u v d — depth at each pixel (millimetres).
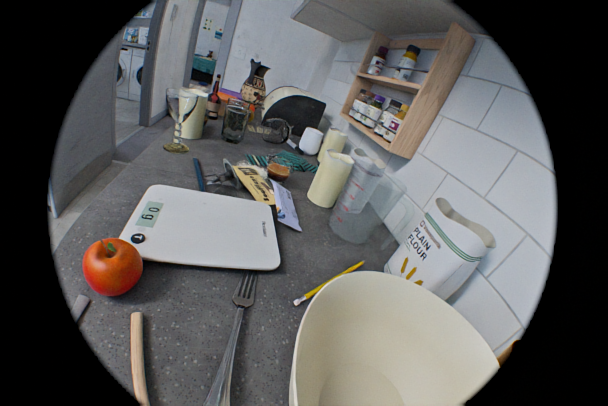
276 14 1429
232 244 323
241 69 1604
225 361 198
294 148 860
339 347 246
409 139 521
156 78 2495
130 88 3127
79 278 211
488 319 314
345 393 216
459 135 433
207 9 5845
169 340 206
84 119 1241
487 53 376
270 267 313
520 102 313
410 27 581
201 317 239
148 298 231
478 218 369
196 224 330
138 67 2950
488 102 376
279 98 991
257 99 1172
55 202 1091
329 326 242
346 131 931
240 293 283
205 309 248
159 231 293
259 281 309
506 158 336
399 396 228
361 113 697
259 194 468
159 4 1899
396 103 582
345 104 822
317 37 1560
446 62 426
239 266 296
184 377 184
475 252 275
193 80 6328
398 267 380
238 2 1332
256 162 630
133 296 226
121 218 305
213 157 570
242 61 1573
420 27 547
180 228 312
